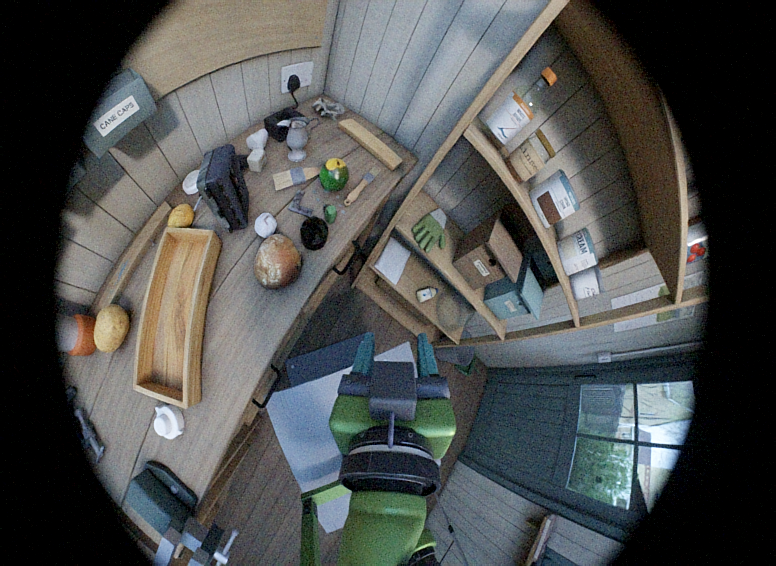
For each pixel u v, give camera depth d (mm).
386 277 918
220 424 202
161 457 112
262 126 376
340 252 388
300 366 1015
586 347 622
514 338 646
